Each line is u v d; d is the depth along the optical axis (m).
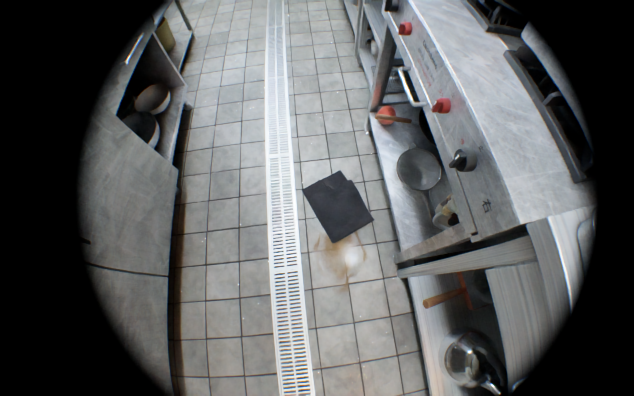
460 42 0.414
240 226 1.039
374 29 0.971
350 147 1.204
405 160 0.979
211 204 1.075
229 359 0.839
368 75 1.209
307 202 1.087
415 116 1.068
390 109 0.987
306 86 1.357
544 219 0.243
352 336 0.885
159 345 0.691
